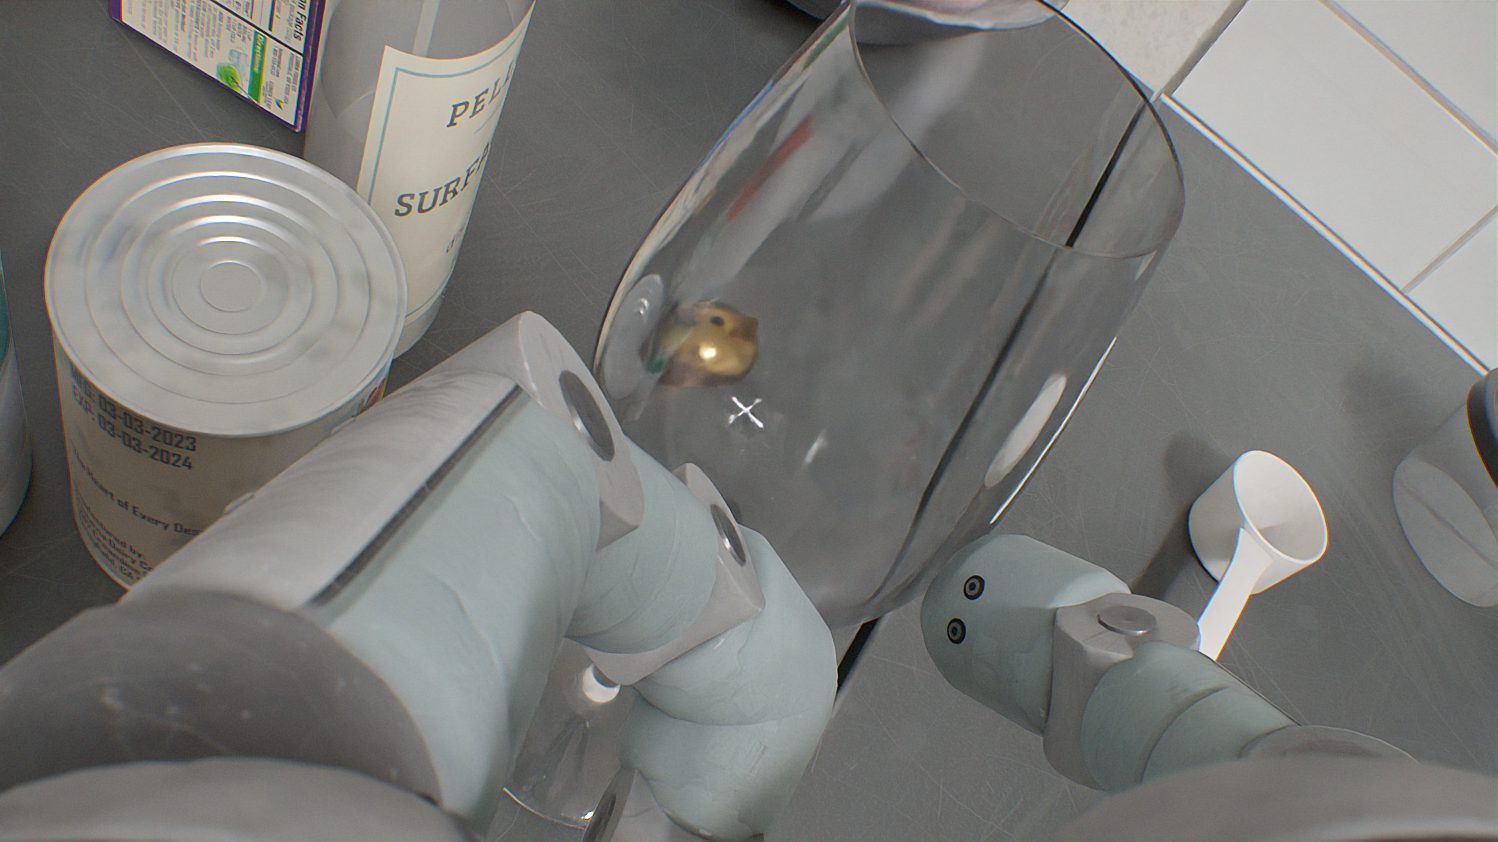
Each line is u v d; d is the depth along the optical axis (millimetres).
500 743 62
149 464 250
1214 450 516
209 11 377
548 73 471
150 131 379
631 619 124
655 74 497
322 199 283
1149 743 137
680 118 488
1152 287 563
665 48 509
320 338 264
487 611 65
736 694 148
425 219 318
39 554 295
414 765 52
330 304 270
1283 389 565
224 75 395
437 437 78
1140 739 138
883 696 380
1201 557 470
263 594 54
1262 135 658
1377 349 625
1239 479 484
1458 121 597
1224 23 640
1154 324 547
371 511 63
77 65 381
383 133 288
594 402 111
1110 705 145
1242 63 640
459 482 74
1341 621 492
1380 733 466
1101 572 167
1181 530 479
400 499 67
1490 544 574
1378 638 496
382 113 283
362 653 55
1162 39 664
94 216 255
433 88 278
